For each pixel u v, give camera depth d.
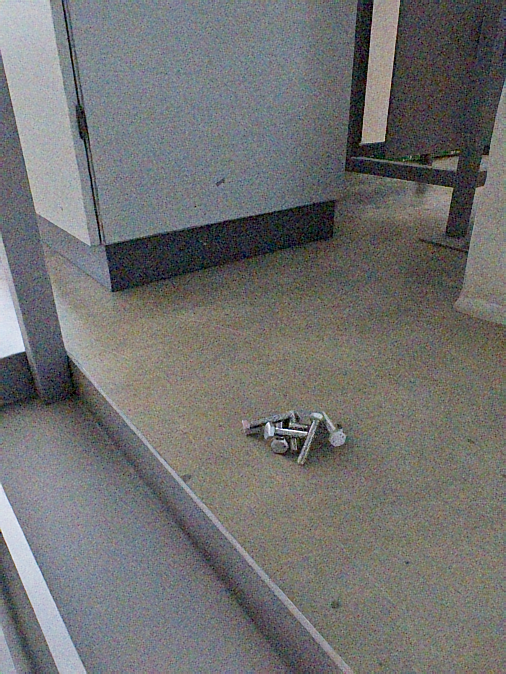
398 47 1.267
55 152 0.899
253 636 0.231
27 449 0.352
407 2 1.230
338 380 0.671
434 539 0.436
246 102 0.976
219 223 1.062
